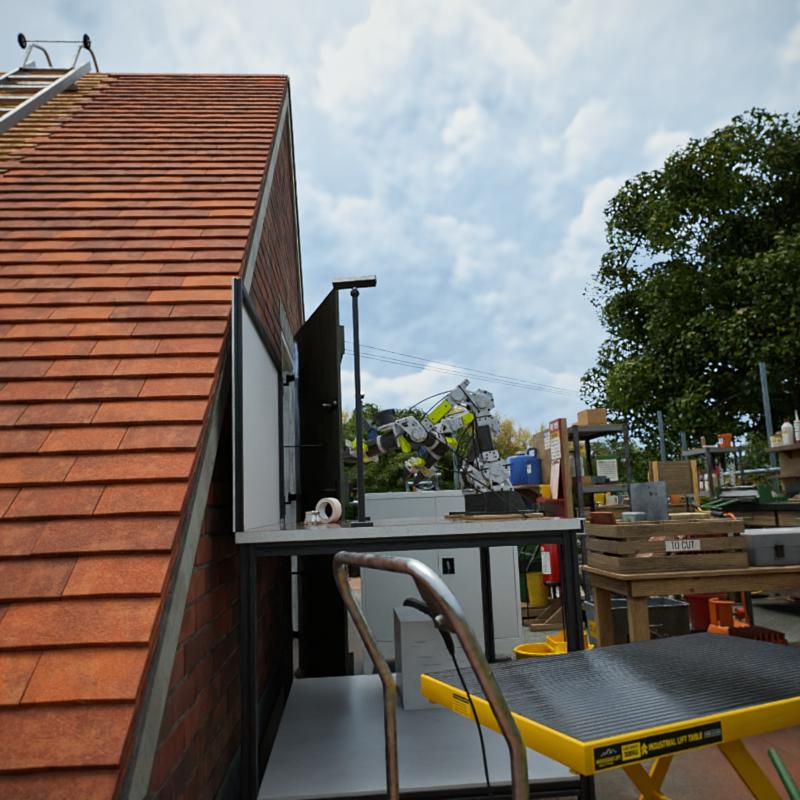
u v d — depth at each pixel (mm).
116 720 1054
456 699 1183
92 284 2207
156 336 1964
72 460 1533
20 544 1325
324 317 3594
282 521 3124
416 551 4134
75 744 1017
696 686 1144
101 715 1060
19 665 1123
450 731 2268
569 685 1178
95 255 2396
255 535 1884
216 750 1910
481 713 1112
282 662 3772
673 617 3583
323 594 3545
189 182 3019
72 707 1071
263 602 3049
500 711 878
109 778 987
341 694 2774
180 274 2292
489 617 3129
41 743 1017
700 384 30391
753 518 5790
